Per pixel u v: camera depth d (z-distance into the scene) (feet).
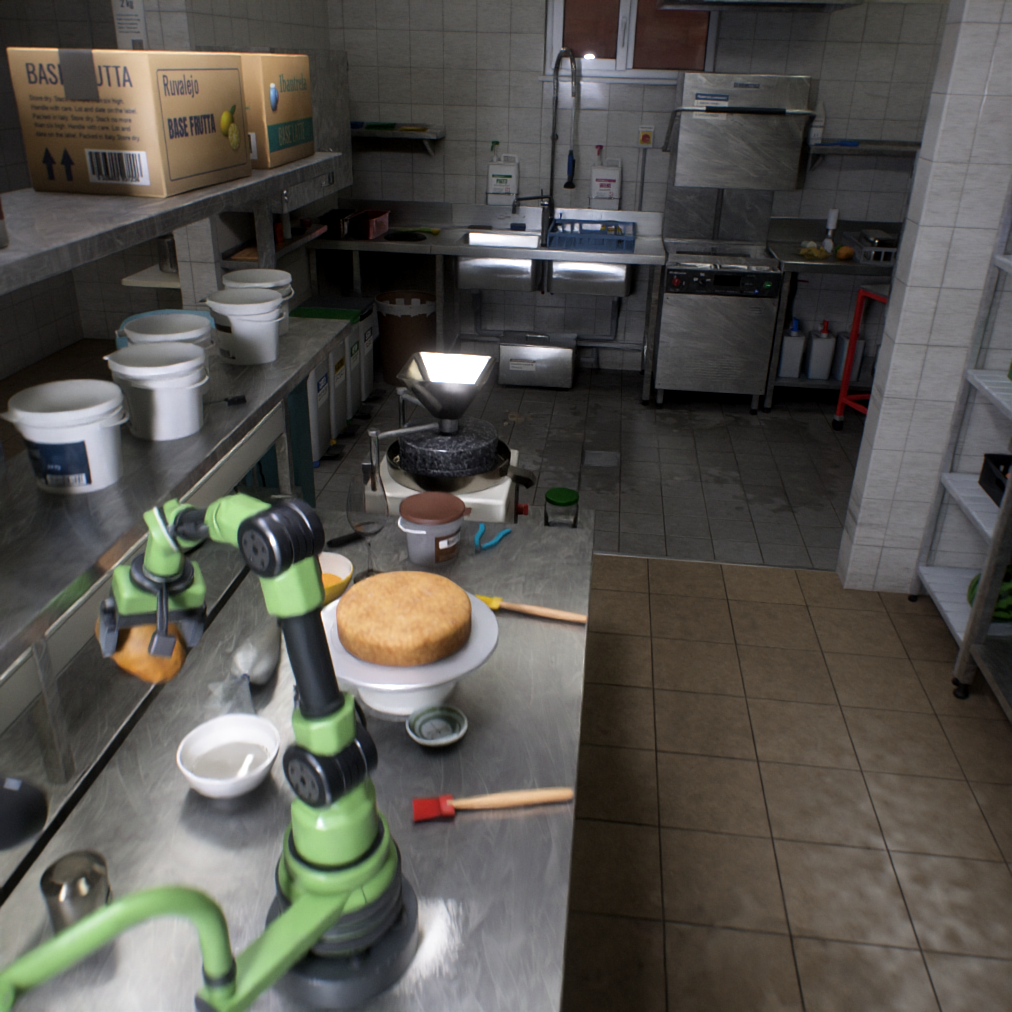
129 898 2.484
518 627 5.602
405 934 3.446
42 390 3.995
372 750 3.186
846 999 6.615
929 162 9.699
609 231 18.760
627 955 6.894
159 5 12.012
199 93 4.264
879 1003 6.594
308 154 5.840
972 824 8.187
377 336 19.517
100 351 20.210
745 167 15.699
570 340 18.545
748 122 15.398
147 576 3.399
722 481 14.783
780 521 13.539
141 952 3.521
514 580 6.105
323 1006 3.313
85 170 4.073
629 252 16.840
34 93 3.966
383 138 18.526
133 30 12.645
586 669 10.120
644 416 17.404
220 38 13.076
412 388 7.205
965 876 7.655
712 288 16.609
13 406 3.795
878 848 7.910
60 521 3.708
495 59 17.682
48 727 4.153
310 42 16.793
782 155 15.555
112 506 3.841
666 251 18.537
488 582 6.073
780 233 18.407
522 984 3.441
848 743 9.126
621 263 16.767
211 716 4.778
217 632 5.469
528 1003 3.373
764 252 18.274
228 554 6.319
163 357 4.468
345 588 5.743
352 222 17.400
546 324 19.773
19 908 3.686
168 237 14.377
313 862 3.213
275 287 6.023
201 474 4.305
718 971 6.792
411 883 3.848
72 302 20.552
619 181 17.975
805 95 15.131
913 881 7.593
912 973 6.820
